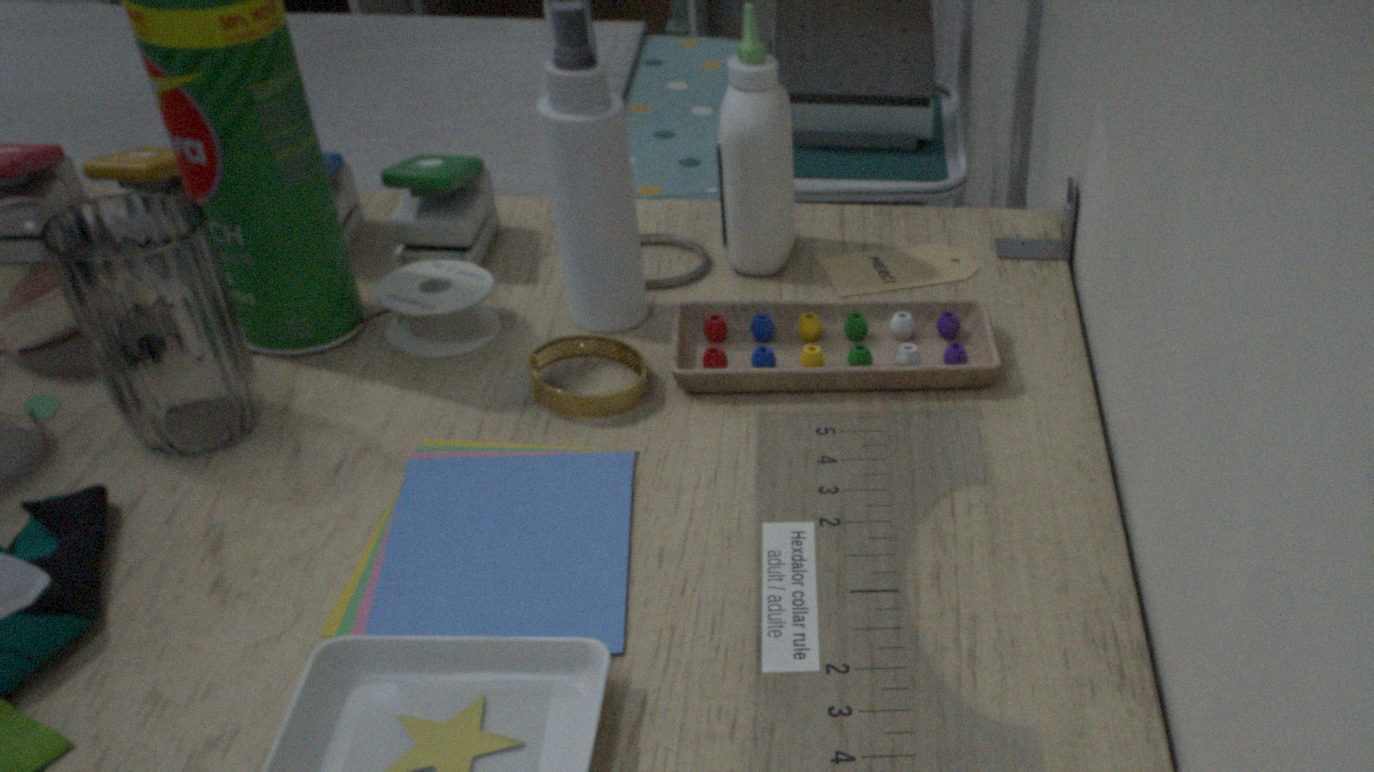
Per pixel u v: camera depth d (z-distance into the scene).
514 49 1.154
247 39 0.637
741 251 0.808
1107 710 0.573
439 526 0.636
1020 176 1.160
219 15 0.625
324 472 0.666
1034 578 0.632
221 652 0.575
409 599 0.599
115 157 0.768
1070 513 0.668
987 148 1.491
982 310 0.771
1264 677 0.438
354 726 0.545
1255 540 0.449
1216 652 0.499
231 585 0.605
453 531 0.634
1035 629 0.607
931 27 1.015
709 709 0.563
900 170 1.060
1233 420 0.477
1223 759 0.489
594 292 0.750
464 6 3.104
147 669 0.566
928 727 0.562
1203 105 0.521
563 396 0.696
